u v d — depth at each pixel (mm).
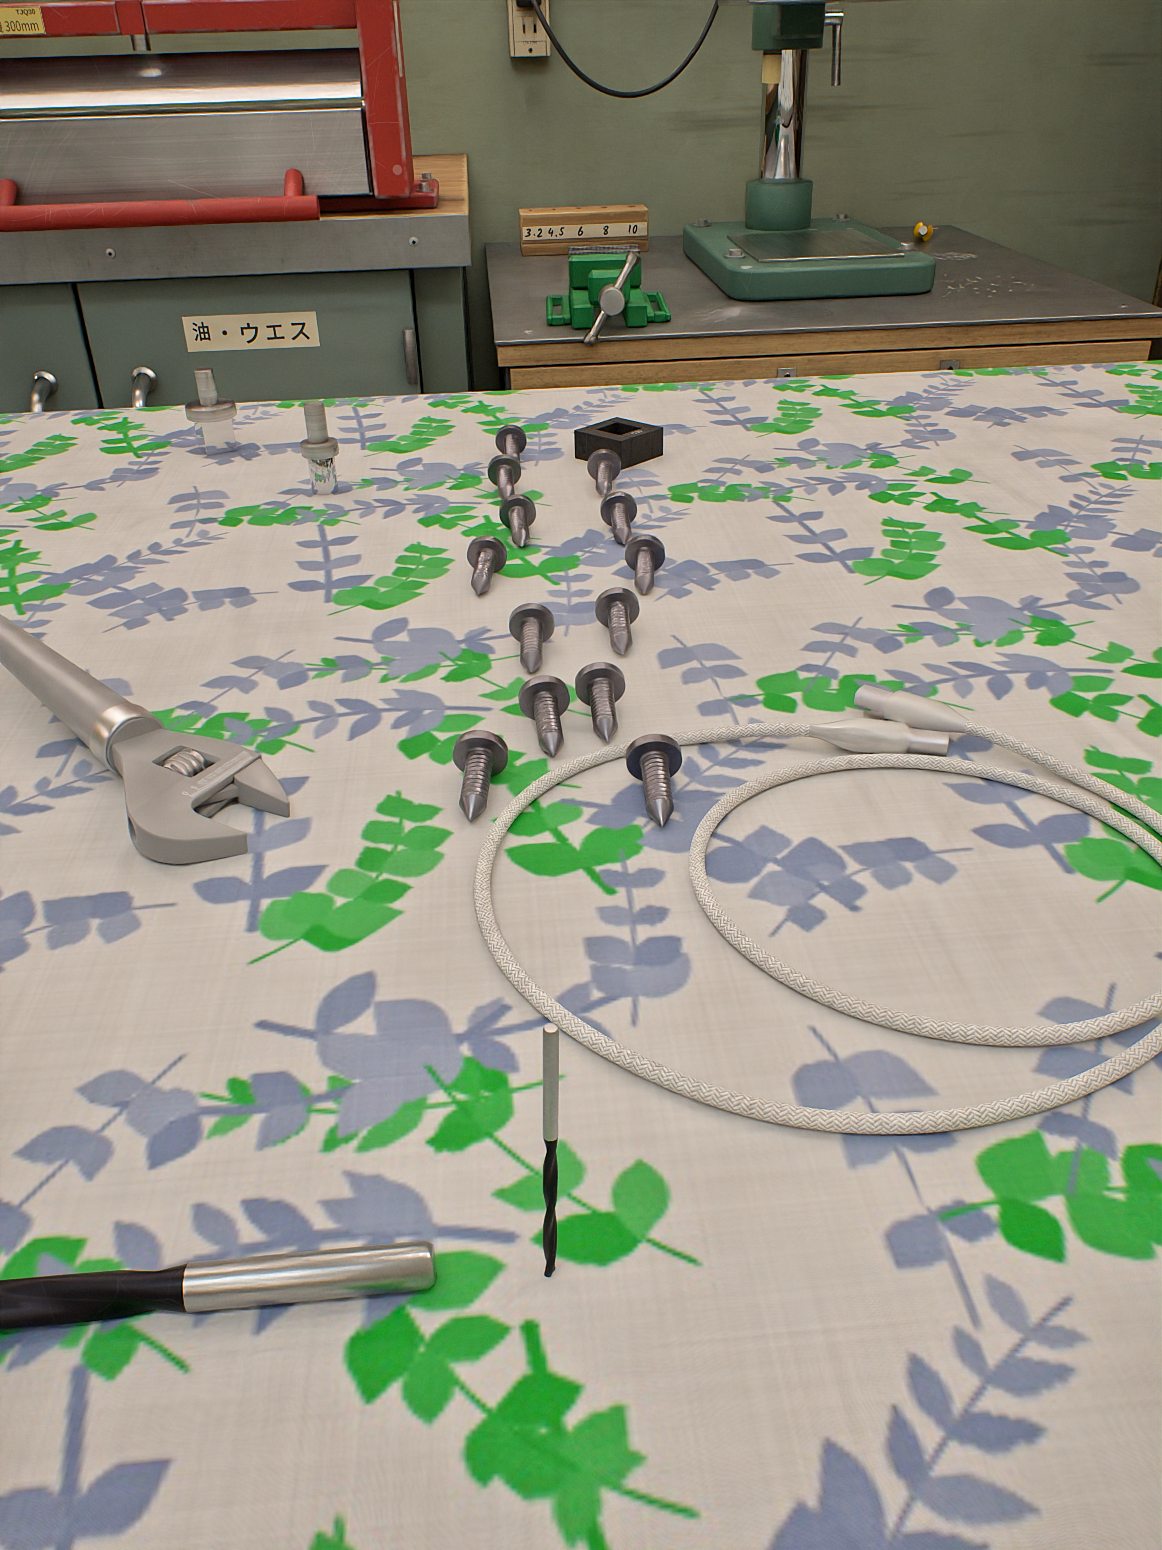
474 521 690
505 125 1478
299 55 979
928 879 392
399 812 434
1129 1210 282
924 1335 256
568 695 481
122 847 419
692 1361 253
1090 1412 241
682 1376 250
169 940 375
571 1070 324
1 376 1046
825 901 384
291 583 618
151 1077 326
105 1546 224
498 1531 225
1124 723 475
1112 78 1505
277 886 398
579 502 713
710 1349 255
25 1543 225
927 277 1170
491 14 1419
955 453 776
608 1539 223
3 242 977
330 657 543
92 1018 346
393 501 723
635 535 665
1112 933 367
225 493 744
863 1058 325
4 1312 258
